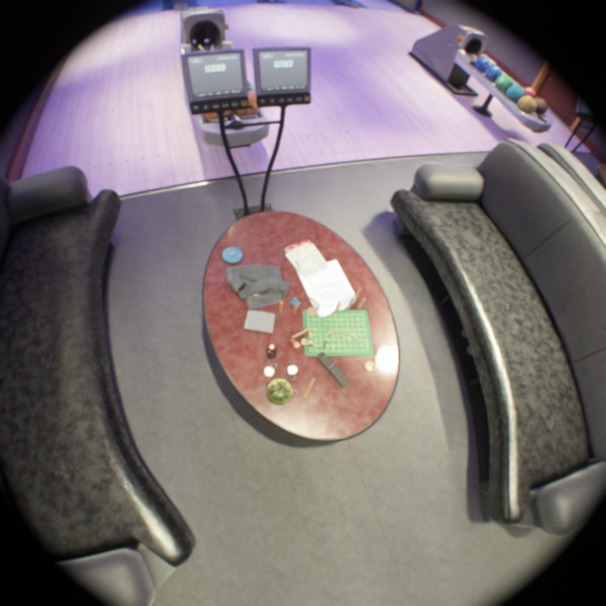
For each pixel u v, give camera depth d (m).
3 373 1.166
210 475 1.489
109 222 1.660
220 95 1.471
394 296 2.115
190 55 1.306
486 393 1.501
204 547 1.336
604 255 1.321
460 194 1.960
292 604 1.262
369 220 2.423
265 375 1.222
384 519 1.481
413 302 2.110
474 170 1.944
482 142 3.248
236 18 4.294
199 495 1.440
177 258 2.052
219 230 2.202
